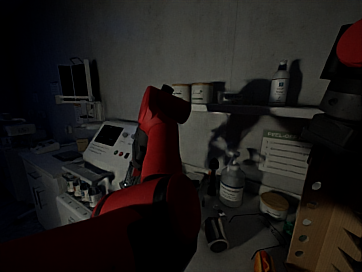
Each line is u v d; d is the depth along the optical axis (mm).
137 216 144
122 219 131
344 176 341
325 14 528
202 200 699
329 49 539
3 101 2307
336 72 282
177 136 297
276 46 615
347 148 271
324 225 377
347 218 329
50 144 1382
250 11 637
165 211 138
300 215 379
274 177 713
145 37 938
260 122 699
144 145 395
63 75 1347
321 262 391
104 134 956
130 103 1123
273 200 620
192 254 153
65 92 1381
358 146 276
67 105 1639
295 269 416
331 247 364
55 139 1996
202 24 747
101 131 985
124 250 109
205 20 737
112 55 1123
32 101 2162
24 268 71
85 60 1113
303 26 562
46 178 1094
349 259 389
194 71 816
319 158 341
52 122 1938
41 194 1246
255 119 707
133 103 1106
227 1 673
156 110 300
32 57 1868
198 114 853
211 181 737
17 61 2162
